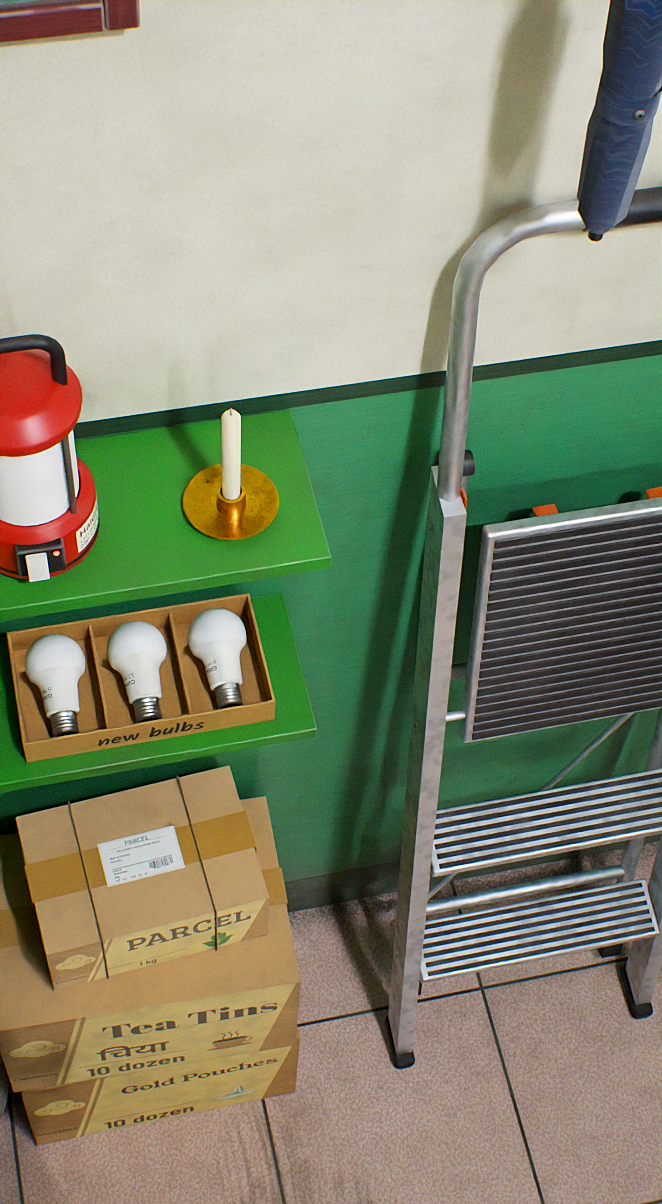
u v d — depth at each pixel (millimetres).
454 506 1636
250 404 1579
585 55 1326
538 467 1763
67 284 1403
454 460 1598
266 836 2140
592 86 1354
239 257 1422
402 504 1763
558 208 1423
